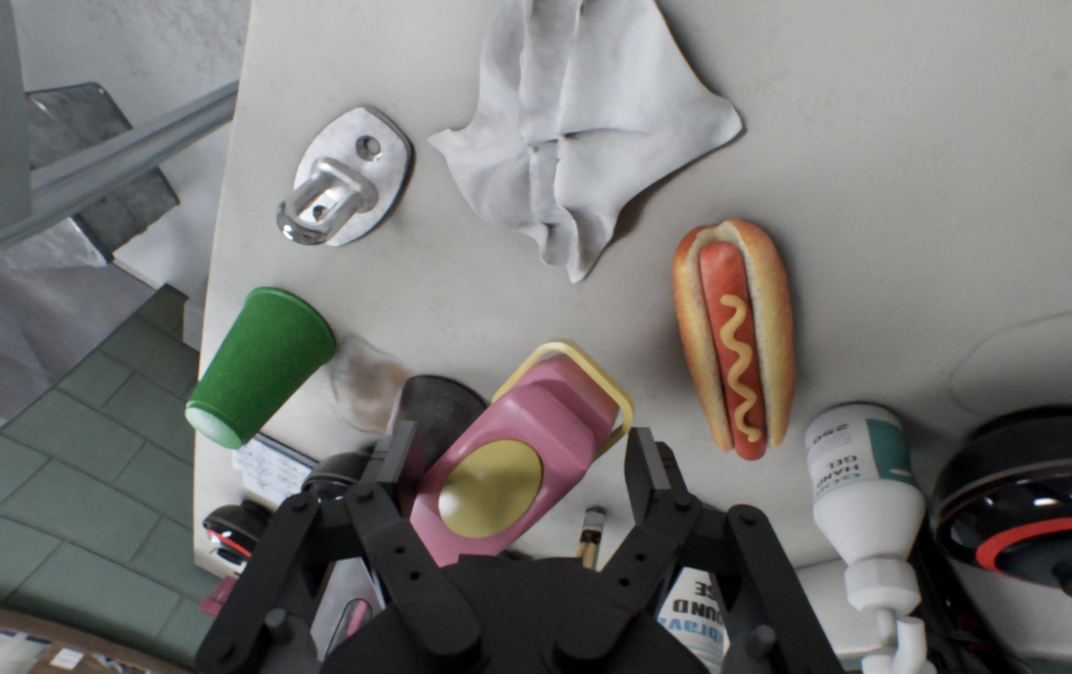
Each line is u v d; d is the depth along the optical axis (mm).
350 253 306
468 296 310
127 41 1115
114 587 1339
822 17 158
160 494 1526
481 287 302
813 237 221
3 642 1171
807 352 273
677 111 178
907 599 221
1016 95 161
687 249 210
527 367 180
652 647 98
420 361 370
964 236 199
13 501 1295
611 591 104
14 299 2290
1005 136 170
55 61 1212
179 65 1129
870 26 156
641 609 103
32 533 1288
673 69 166
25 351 2770
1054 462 210
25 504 1306
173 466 1588
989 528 234
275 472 580
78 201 518
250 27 209
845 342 260
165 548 1465
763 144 197
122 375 1607
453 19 189
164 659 1335
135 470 1510
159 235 1643
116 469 1476
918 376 261
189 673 1319
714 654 340
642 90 173
